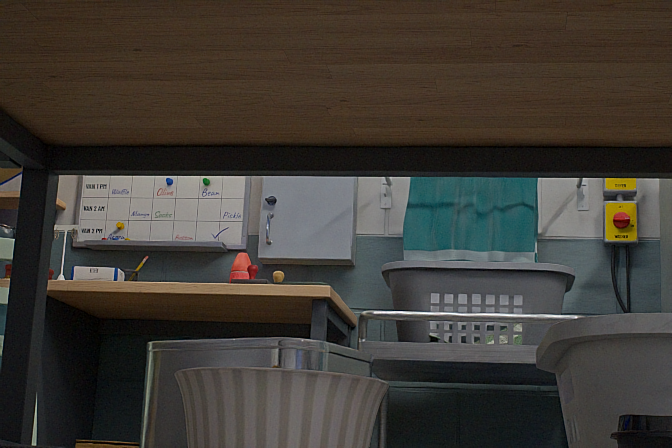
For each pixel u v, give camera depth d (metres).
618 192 3.296
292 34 1.166
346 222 3.361
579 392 1.037
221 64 1.258
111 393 3.427
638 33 1.120
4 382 1.518
